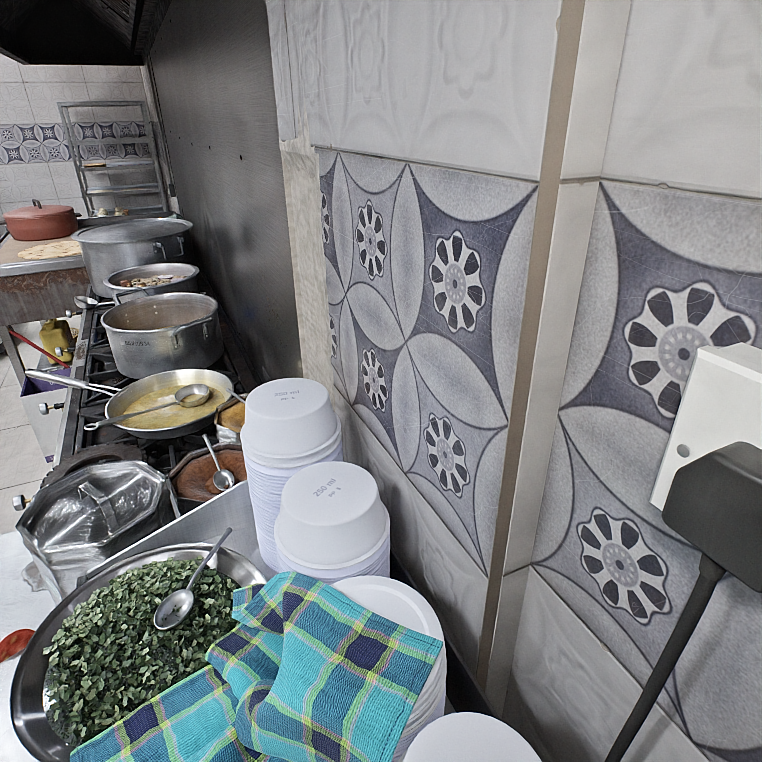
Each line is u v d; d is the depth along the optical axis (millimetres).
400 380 479
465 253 334
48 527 667
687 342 246
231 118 1131
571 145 255
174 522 635
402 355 463
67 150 4300
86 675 493
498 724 327
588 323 301
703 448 217
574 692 395
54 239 2799
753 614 244
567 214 273
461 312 354
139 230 2221
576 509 347
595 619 353
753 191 205
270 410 538
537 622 423
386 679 364
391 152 399
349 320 577
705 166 220
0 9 2709
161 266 2078
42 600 817
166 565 604
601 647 354
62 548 619
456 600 469
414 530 530
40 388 2562
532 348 308
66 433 1271
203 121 1529
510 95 265
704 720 284
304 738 365
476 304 335
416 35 332
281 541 478
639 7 231
